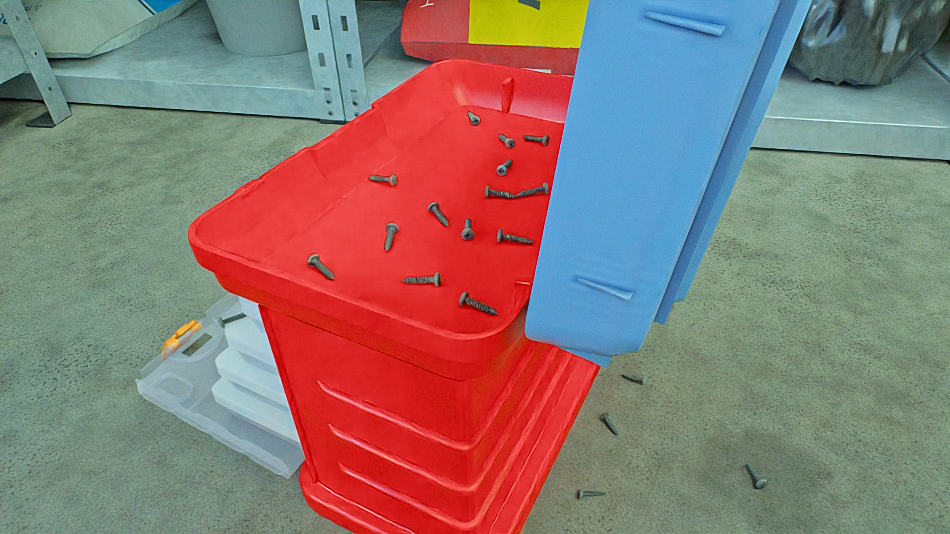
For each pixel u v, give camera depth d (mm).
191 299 619
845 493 444
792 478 454
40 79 897
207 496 450
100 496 451
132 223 726
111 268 660
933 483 449
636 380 528
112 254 680
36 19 972
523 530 426
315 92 899
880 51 813
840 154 827
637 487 450
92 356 560
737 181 778
